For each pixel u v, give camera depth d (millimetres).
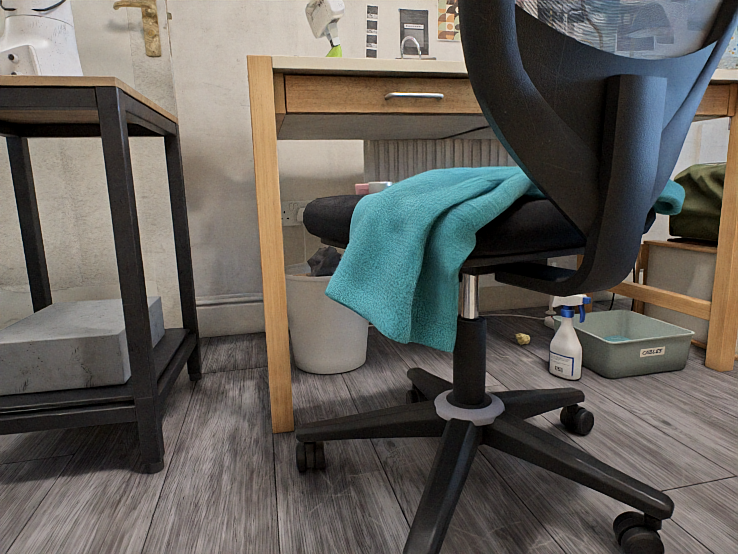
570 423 957
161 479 850
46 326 944
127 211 781
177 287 1501
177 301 1508
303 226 1661
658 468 841
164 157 1429
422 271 528
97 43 1340
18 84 723
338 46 1189
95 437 1002
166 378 961
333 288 533
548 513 735
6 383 860
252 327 1687
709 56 554
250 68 865
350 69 905
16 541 708
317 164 1659
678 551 654
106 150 760
